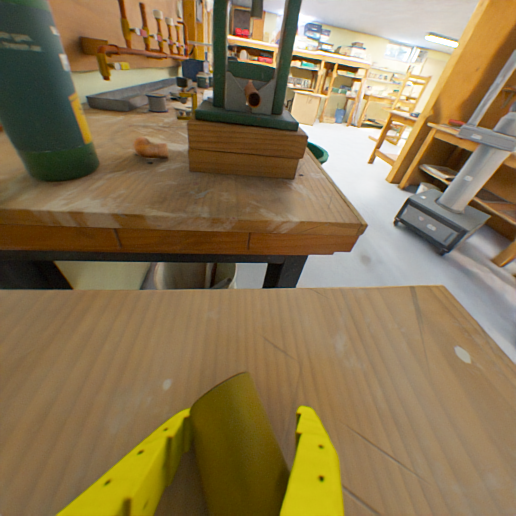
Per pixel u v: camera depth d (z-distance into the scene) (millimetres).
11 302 110
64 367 92
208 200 254
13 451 70
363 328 128
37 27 176
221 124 276
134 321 112
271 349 111
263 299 135
